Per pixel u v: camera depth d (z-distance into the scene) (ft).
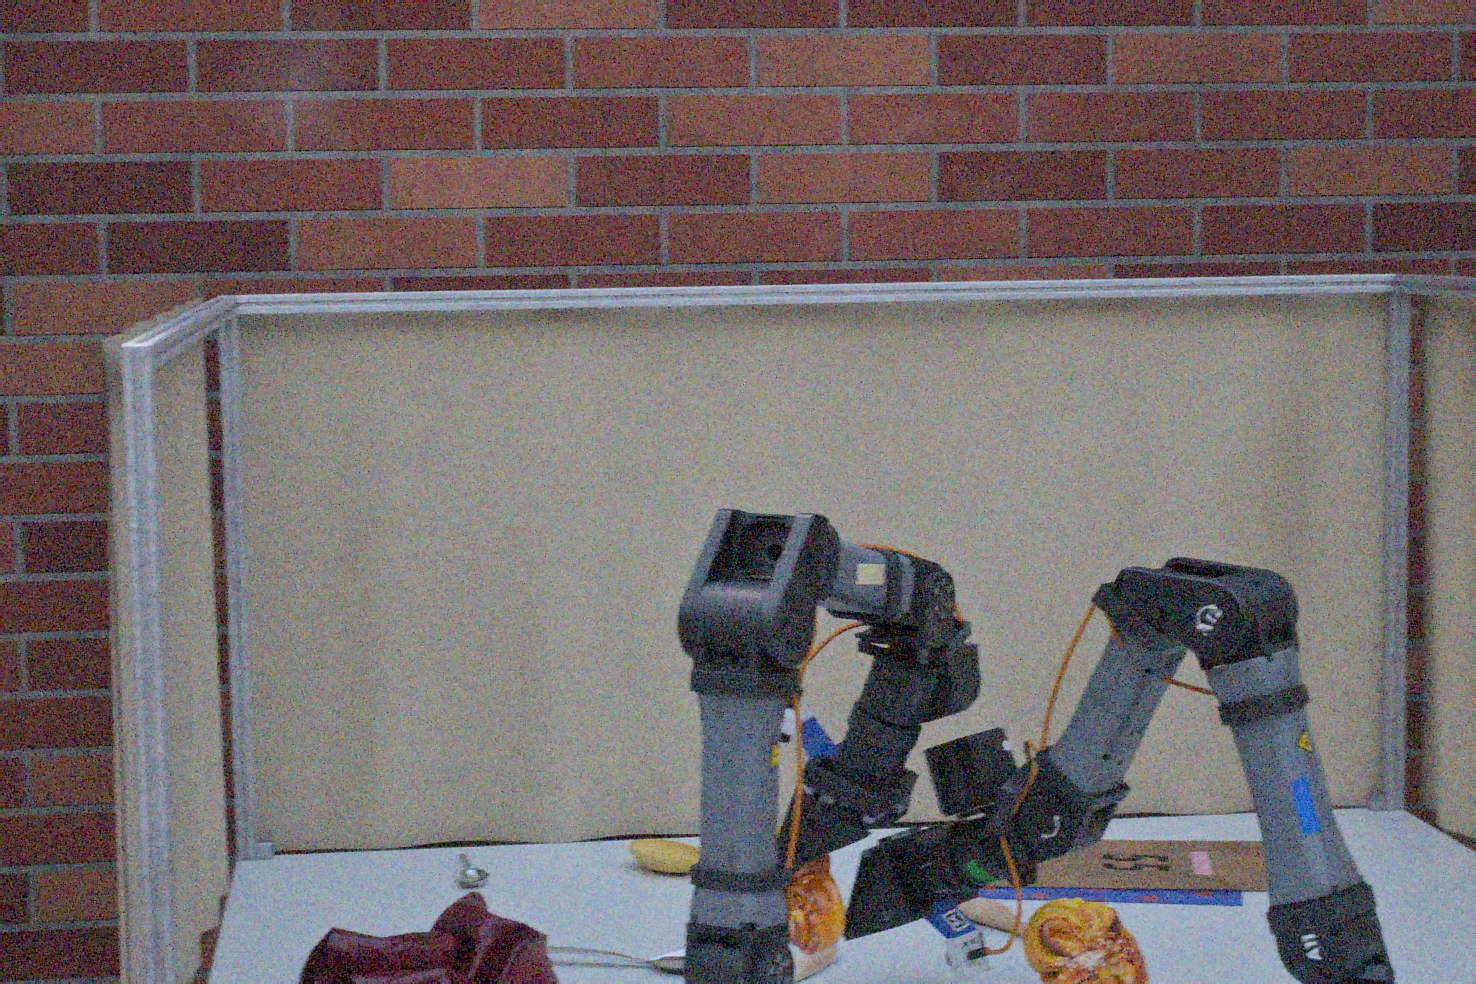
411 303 9.609
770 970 6.710
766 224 10.421
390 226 10.231
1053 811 7.435
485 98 10.232
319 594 9.795
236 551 9.619
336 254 10.214
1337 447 10.221
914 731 7.449
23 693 10.219
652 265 10.378
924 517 10.055
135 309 10.135
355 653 9.817
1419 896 8.984
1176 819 10.149
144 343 6.148
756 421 9.908
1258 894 9.040
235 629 9.634
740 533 6.902
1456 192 10.778
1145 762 10.249
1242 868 9.365
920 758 10.149
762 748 6.710
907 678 7.354
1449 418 9.861
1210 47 10.586
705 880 6.741
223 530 10.259
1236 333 10.094
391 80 10.178
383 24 10.154
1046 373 10.020
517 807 9.936
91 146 10.056
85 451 10.162
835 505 9.995
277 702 9.804
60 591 10.200
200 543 8.781
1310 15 10.627
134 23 10.033
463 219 10.265
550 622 9.851
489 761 9.940
